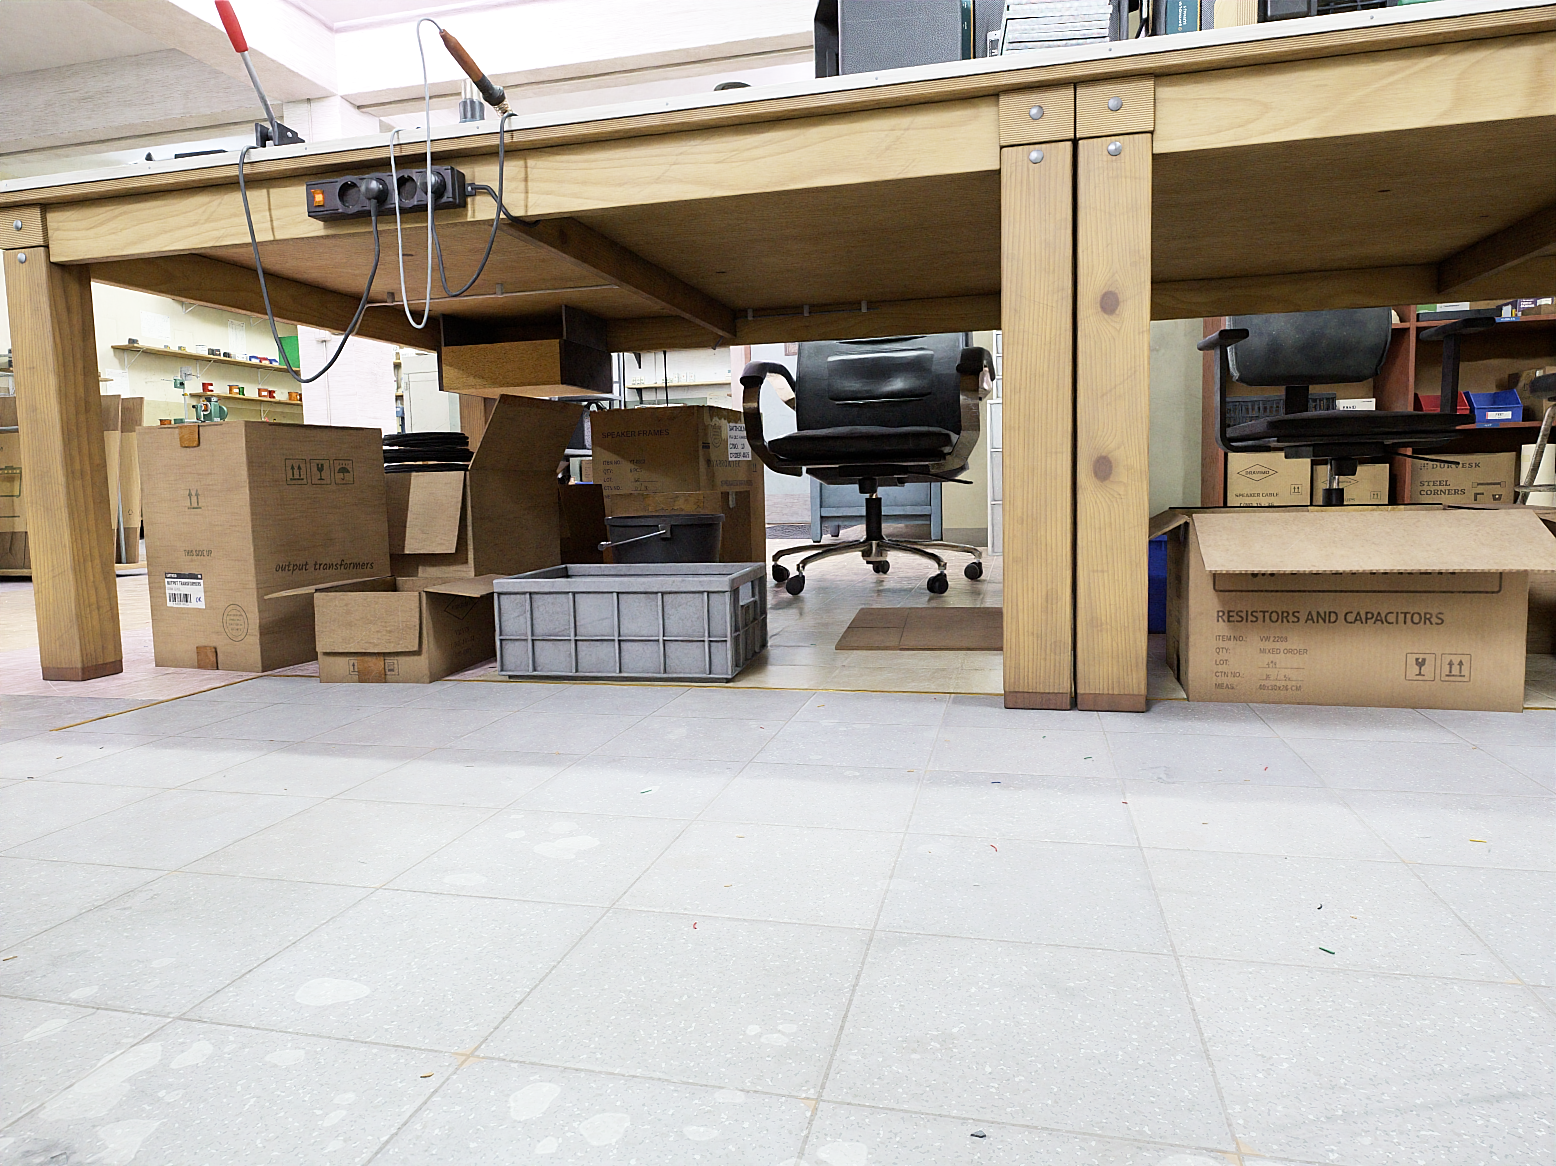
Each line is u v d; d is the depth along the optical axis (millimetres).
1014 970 645
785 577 3183
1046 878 792
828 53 1818
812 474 3248
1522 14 1136
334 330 2481
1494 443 4020
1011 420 1332
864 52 1522
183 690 1654
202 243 1621
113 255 1666
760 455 2989
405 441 2293
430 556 2191
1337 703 1341
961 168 1327
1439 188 1805
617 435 3011
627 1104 516
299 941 713
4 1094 538
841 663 1748
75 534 1743
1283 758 1105
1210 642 1375
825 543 3119
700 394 9588
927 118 1332
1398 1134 477
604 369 2973
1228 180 1723
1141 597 1314
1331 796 972
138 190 1625
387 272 2276
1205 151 1265
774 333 2885
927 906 745
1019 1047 558
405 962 678
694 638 1590
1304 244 2227
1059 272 1301
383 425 5474
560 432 2393
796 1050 561
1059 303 1304
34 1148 493
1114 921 713
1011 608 1355
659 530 2046
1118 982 627
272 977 661
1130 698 1330
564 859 858
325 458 1935
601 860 854
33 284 1697
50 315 1699
